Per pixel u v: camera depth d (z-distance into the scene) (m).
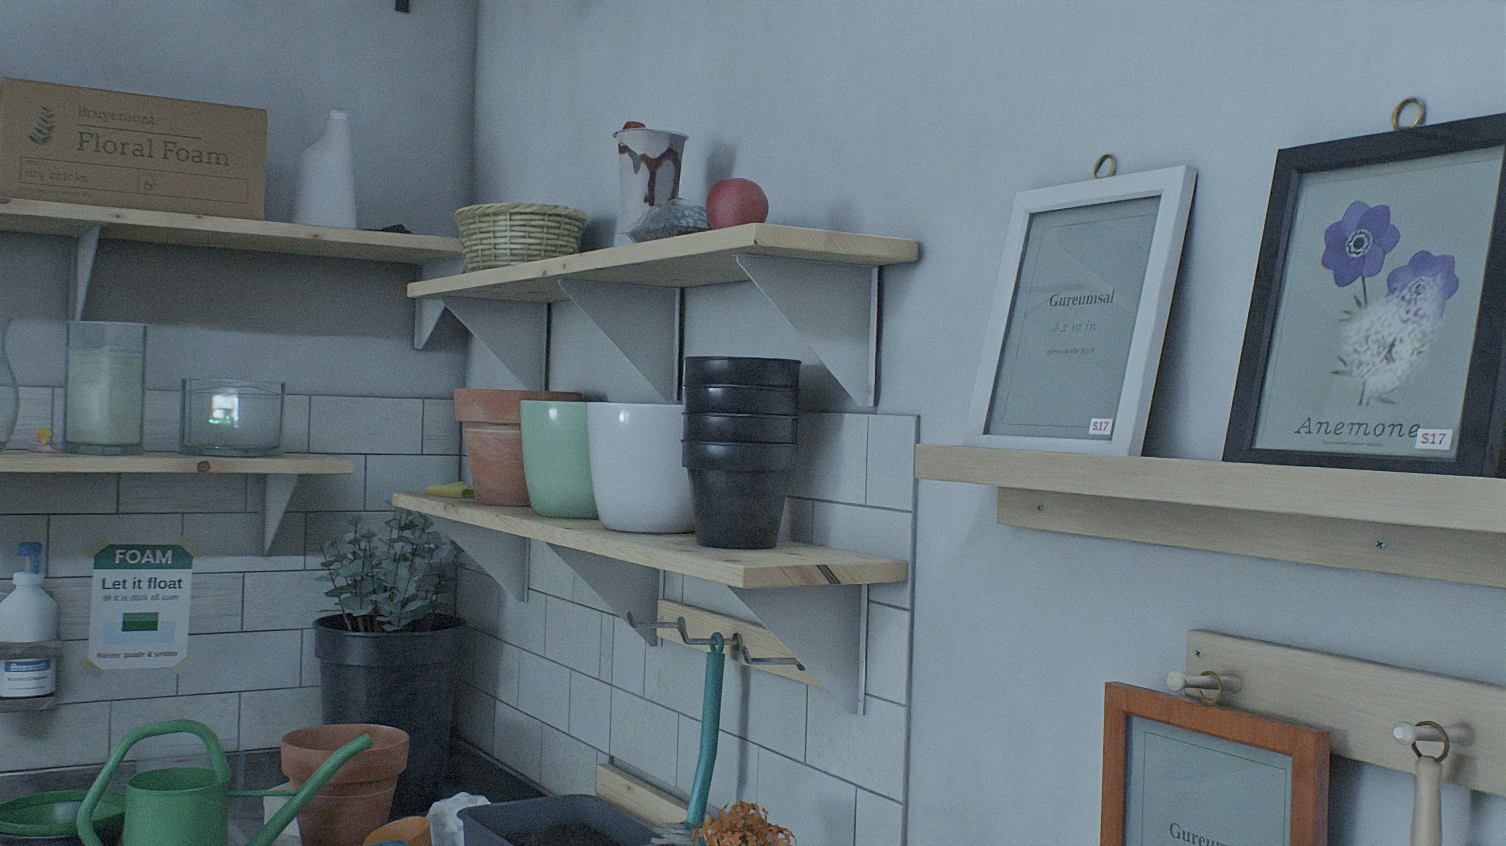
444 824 2.136
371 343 2.569
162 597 2.390
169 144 2.152
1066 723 1.318
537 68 2.412
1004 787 1.387
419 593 2.611
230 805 2.383
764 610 1.512
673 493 1.716
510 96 2.510
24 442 2.285
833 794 1.613
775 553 1.540
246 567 2.459
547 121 2.370
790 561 1.464
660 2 2.041
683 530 1.739
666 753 1.948
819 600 1.547
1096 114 1.308
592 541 1.696
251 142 2.210
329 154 2.325
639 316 1.928
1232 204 1.175
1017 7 1.403
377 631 2.390
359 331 2.558
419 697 2.346
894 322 1.556
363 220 2.559
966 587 1.443
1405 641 1.032
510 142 2.504
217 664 2.437
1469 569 0.976
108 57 2.346
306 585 2.510
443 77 2.628
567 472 1.890
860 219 1.615
